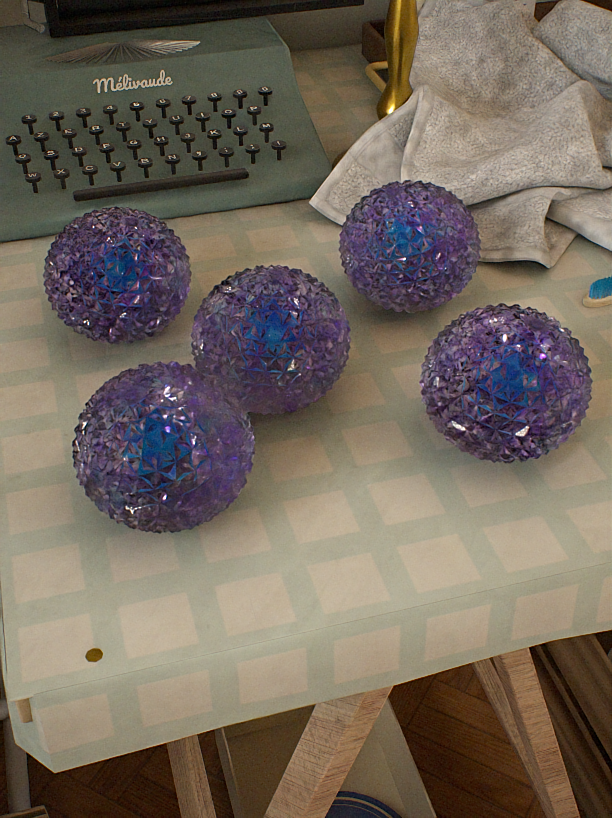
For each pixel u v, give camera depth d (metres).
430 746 1.307
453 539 0.567
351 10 1.141
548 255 0.766
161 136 0.849
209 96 0.877
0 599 0.538
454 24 0.999
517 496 0.593
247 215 0.847
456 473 0.608
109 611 0.531
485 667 1.129
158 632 0.520
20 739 0.531
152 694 0.513
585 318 0.729
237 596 0.538
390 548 0.563
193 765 1.041
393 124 0.845
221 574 0.550
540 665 1.286
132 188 0.813
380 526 0.575
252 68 0.924
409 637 0.541
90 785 1.270
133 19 0.959
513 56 0.955
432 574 0.548
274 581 0.545
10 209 0.814
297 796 0.786
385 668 0.549
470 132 0.856
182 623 0.525
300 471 0.611
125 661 0.507
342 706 0.728
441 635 0.547
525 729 0.789
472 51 0.980
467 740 1.313
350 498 0.593
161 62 0.910
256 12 0.984
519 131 0.874
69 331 0.723
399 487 0.599
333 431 0.638
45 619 0.527
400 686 1.377
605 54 0.916
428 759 1.293
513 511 0.583
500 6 0.966
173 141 0.872
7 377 0.683
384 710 1.251
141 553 0.562
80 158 0.835
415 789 1.173
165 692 0.515
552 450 0.623
